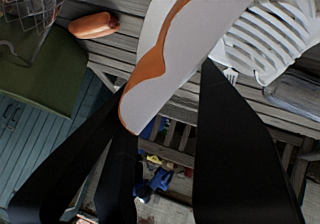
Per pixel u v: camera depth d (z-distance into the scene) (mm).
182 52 78
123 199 109
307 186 2912
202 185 53
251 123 60
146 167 3180
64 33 570
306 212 2839
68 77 619
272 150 51
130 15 419
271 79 219
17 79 523
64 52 578
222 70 488
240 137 58
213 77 87
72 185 87
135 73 97
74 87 659
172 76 85
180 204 2807
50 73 546
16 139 2576
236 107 68
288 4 152
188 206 2853
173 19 71
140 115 102
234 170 52
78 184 89
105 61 699
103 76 1207
